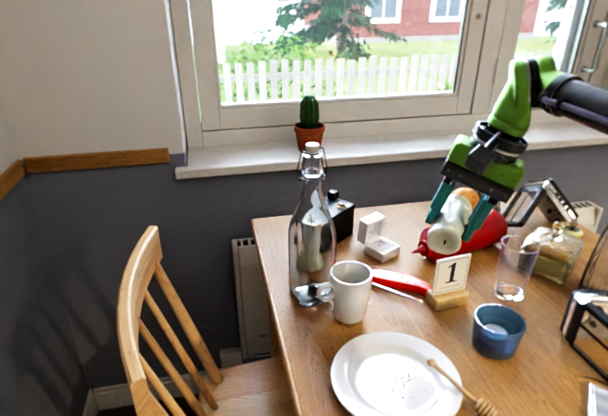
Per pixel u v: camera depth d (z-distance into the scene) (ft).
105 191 3.903
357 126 4.658
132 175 3.890
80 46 3.375
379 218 3.216
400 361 2.288
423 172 4.485
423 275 3.003
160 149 3.809
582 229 3.550
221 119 4.346
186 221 4.187
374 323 2.581
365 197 4.474
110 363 4.728
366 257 3.207
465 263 2.638
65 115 3.566
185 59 4.029
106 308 4.423
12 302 3.288
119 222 4.055
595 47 4.836
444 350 2.386
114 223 4.050
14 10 3.190
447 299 2.649
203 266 4.440
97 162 3.747
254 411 3.153
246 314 4.413
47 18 3.253
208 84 4.178
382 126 4.716
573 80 1.601
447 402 2.026
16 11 3.195
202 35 3.983
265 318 4.483
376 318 2.619
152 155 3.816
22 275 3.496
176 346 2.855
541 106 1.708
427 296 2.722
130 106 3.636
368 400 2.075
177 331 4.724
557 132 4.767
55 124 3.580
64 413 4.063
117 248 4.164
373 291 2.850
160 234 4.191
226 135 4.414
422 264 3.121
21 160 3.647
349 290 2.403
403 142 4.500
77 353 4.565
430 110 4.762
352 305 2.450
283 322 2.594
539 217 3.737
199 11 3.894
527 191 3.512
